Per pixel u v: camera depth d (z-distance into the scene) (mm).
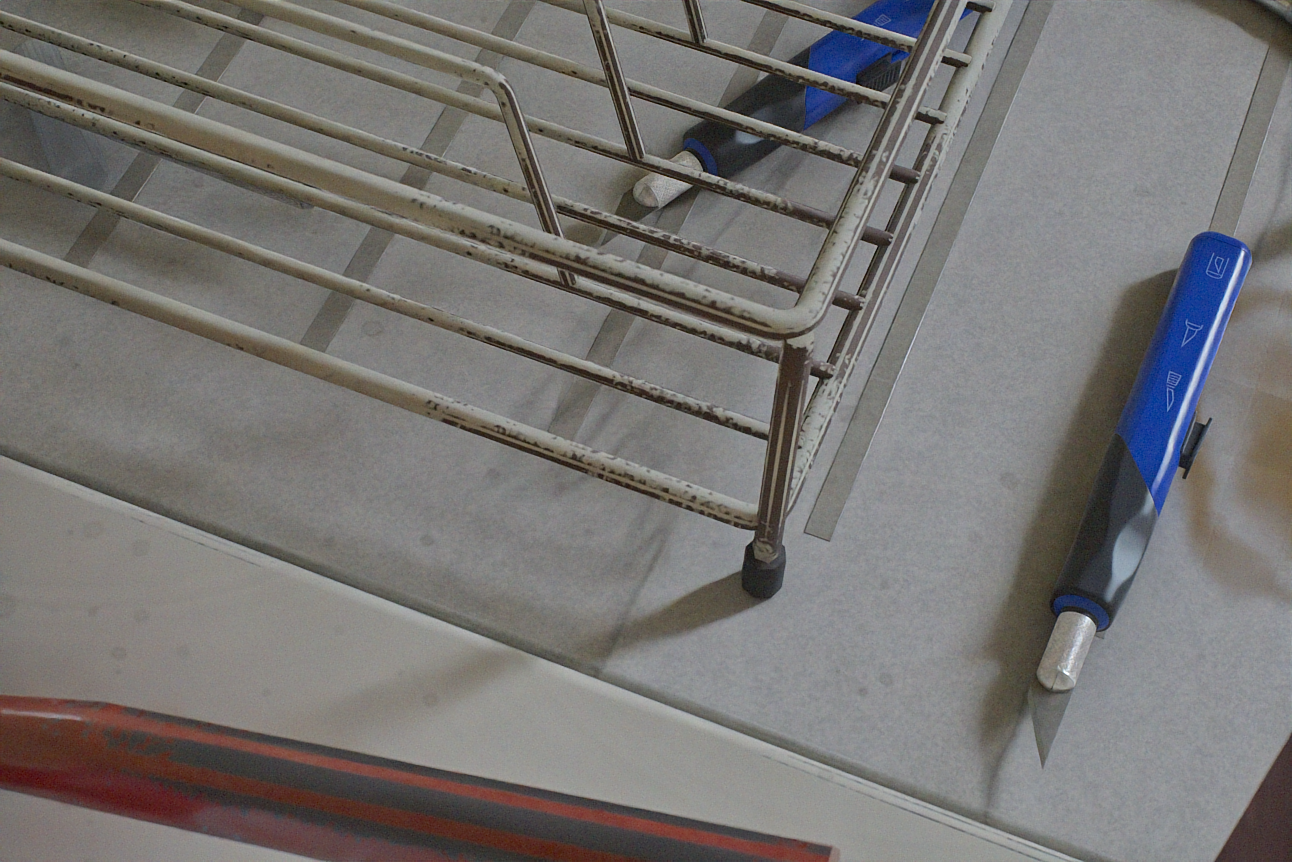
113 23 548
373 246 510
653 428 484
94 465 474
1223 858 301
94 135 527
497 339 464
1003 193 526
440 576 461
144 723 325
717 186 491
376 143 494
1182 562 469
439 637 436
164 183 519
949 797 437
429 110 535
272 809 315
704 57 548
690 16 508
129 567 443
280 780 316
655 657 452
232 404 484
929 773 439
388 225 481
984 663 454
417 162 493
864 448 483
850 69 532
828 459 481
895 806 419
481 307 502
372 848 312
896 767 440
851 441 484
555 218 459
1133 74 550
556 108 537
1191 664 455
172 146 491
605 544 467
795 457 423
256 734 323
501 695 429
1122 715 448
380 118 533
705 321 469
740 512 443
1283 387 496
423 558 464
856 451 482
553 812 307
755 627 457
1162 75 550
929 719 446
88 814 412
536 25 552
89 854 408
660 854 301
